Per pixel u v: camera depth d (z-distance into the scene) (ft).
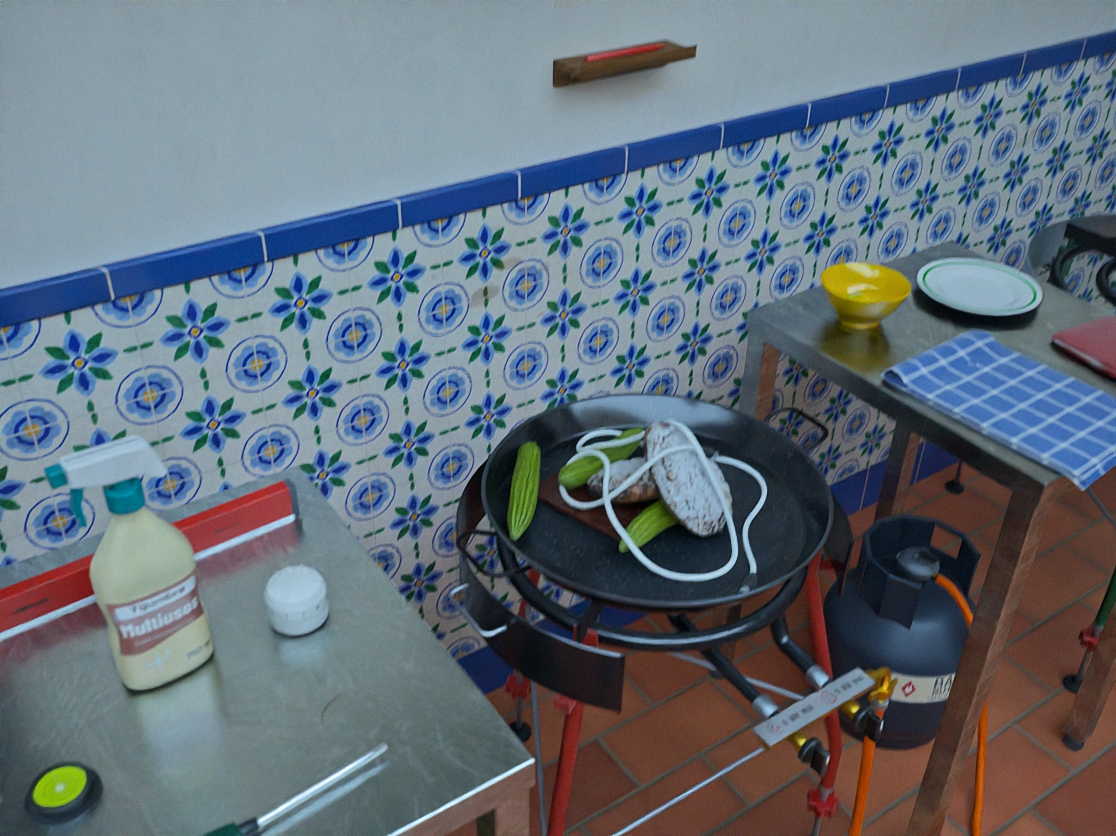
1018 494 4.720
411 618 3.881
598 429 5.319
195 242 4.610
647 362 6.536
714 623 7.084
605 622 7.555
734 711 7.087
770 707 4.233
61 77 4.017
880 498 7.581
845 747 6.858
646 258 6.118
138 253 4.493
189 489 5.135
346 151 4.805
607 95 5.469
